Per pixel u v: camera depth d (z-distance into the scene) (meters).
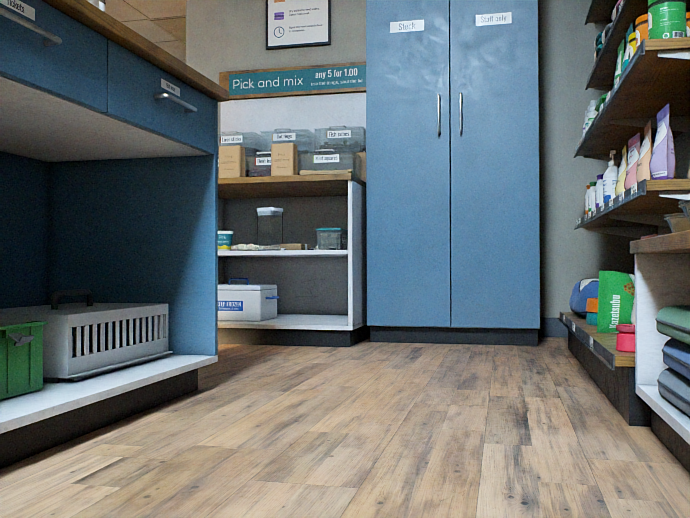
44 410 1.256
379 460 1.262
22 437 1.270
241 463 1.245
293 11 3.774
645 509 1.004
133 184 2.068
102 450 1.335
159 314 1.929
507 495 1.067
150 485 1.120
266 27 3.803
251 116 3.809
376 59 3.202
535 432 1.471
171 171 2.039
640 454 1.297
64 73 1.319
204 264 2.011
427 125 3.144
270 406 1.752
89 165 2.103
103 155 2.013
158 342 1.922
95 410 1.497
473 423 1.557
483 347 3.014
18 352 1.367
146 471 1.197
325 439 1.416
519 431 1.481
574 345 2.704
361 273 3.193
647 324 1.478
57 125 1.585
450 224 3.383
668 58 1.584
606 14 2.879
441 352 2.843
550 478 1.152
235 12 3.866
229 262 3.828
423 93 3.150
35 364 1.417
